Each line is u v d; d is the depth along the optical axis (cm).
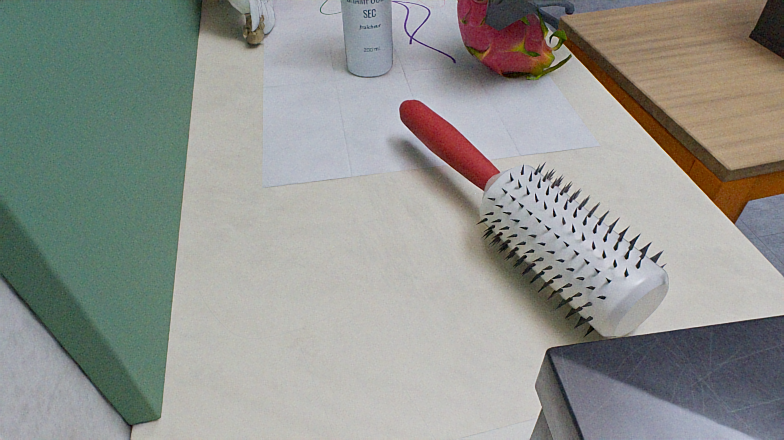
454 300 35.9
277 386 31.8
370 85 55.5
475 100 53.1
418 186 44.2
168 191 39.4
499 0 46.5
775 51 59.5
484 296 36.1
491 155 46.8
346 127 50.3
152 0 44.1
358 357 33.0
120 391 27.7
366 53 54.5
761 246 157.9
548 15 249.7
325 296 36.4
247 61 59.9
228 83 56.6
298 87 55.6
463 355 32.9
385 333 34.2
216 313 35.6
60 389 23.9
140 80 37.0
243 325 34.9
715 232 39.8
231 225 41.5
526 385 31.4
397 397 31.1
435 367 32.4
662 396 18.9
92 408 26.6
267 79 56.9
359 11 51.5
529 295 36.1
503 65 53.7
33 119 21.5
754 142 48.3
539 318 34.7
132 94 34.7
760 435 17.9
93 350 25.0
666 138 53.1
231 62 59.8
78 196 24.4
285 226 41.3
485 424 29.8
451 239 39.9
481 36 51.8
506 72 55.6
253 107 53.2
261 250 39.5
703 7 68.4
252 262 38.7
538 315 34.9
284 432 29.8
